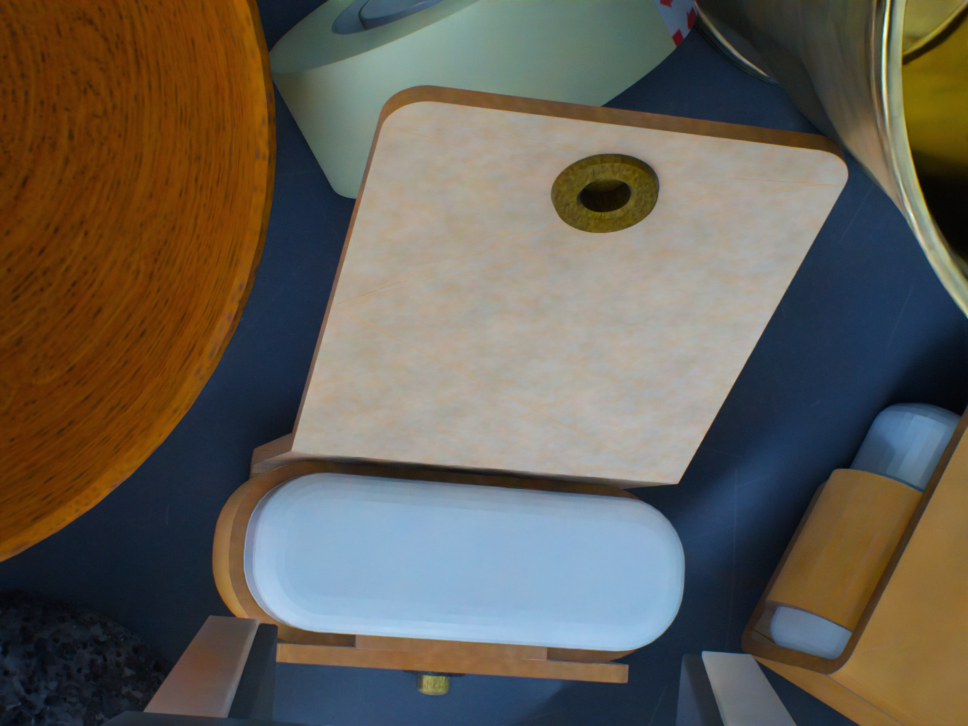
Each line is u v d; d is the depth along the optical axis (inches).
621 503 10.58
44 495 9.74
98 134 10.42
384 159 8.43
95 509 11.84
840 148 8.67
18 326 10.54
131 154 10.32
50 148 10.57
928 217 7.01
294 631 10.65
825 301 12.28
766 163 8.59
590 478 10.69
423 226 8.79
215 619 7.71
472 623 10.27
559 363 9.66
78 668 10.72
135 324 10.14
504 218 8.78
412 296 9.18
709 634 12.88
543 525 10.39
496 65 9.20
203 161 9.89
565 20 9.23
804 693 13.15
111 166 10.40
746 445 12.50
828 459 12.63
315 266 11.62
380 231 8.80
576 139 8.40
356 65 9.32
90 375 10.20
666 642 12.84
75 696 10.64
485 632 10.32
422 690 11.10
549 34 9.22
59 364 10.35
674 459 10.40
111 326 10.26
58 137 10.54
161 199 10.18
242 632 7.58
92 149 10.46
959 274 7.11
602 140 8.41
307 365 11.80
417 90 8.21
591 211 8.73
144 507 11.89
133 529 11.92
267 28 11.13
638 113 8.42
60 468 9.86
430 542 10.24
